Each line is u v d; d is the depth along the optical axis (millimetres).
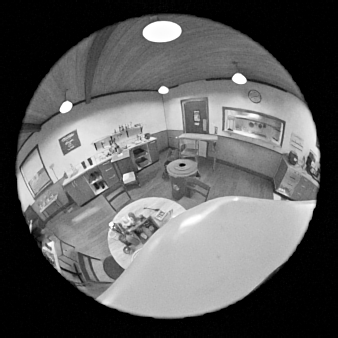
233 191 1835
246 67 578
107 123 2265
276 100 719
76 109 1386
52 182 1239
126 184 2231
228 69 953
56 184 1372
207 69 1207
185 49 587
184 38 326
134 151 3181
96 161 2100
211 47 419
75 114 1426
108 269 453
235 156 2433
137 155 2805
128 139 2959
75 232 1070
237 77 758
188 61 964
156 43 431
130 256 517
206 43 355
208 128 2691
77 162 1891
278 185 1163
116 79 1254
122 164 2508
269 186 1554
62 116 1116
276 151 1320
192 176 1550
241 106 1629
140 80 1721
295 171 660
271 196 1291
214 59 737
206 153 3183
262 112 1252
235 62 584
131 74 1256
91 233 1193
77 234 1047
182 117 3169
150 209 981
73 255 527
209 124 2611
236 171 2415
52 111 677
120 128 2467
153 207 1002
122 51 441
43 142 801
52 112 708
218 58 668
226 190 1913
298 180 567
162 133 3942
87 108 1632
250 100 1345
